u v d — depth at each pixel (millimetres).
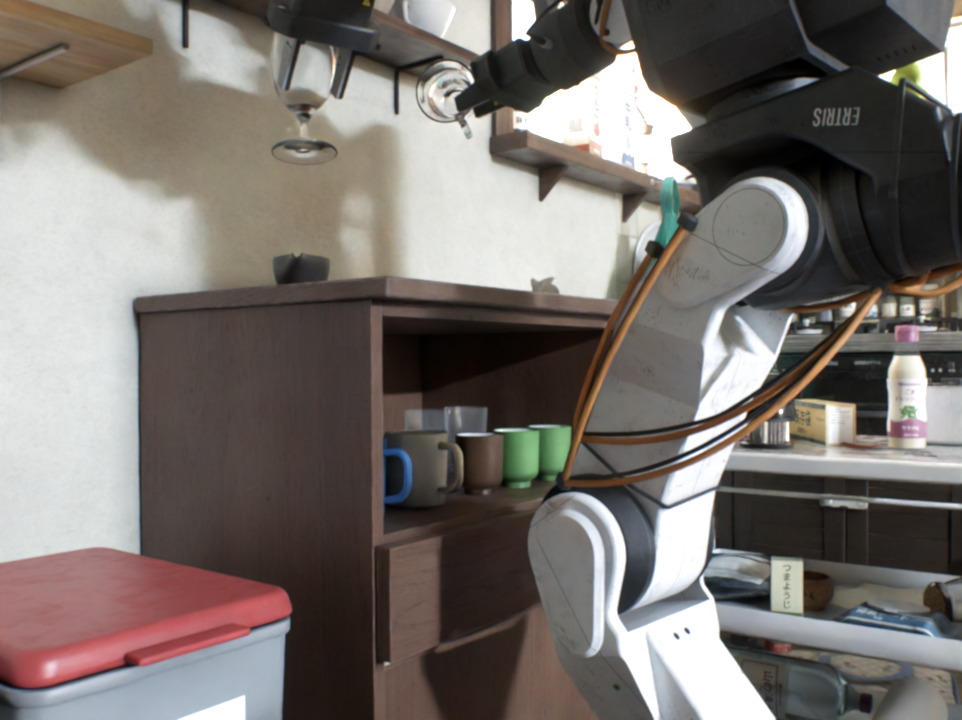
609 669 855
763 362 890
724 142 797
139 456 1187
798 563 1399
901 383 1399
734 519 2465
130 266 1179
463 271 1754
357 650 944
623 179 2090
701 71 786
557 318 1223
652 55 807
